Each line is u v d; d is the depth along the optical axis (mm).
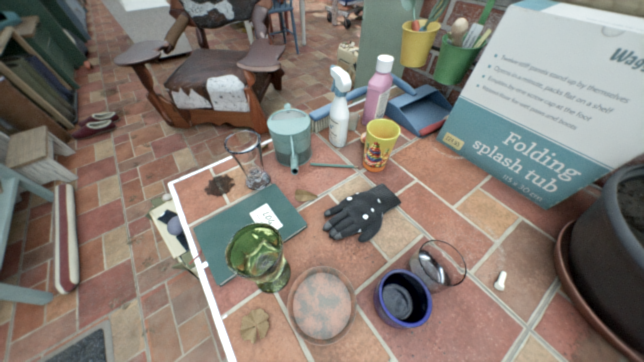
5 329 872
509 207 525
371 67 1246
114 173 1392
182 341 851
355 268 433
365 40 1191
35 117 1392
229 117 1545
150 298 945
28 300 873
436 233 481
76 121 1701
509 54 441
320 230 484
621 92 351
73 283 949
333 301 392
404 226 491
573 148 429
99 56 2501
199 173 587
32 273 1007
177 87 1381
